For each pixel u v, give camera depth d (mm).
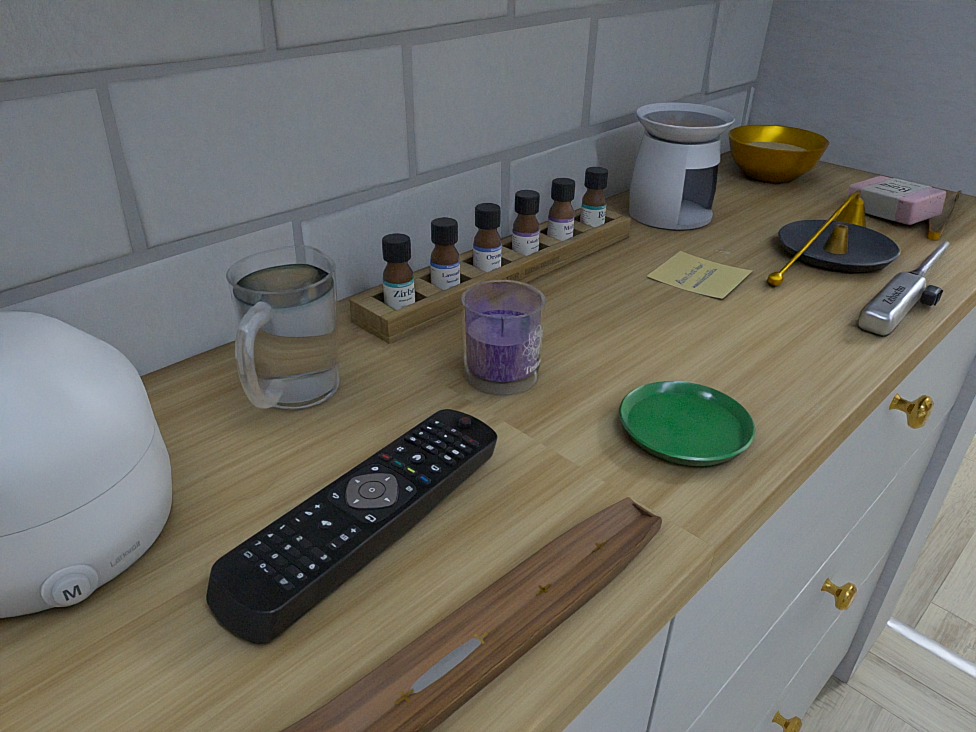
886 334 615
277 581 363
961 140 911
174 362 576
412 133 658
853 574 975
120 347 540
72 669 345
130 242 518
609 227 760
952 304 671
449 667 342
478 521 430
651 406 523
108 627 365
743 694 743
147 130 495
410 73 631
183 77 498
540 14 712
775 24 1015
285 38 536
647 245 775
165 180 516
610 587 390
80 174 475
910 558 1278
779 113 1056
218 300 582
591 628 368
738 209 869
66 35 440
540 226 758
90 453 347
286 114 561
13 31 421
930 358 753
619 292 682
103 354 379
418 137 663
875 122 971
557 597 376
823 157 1035
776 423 515
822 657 1088
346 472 434
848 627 1176
